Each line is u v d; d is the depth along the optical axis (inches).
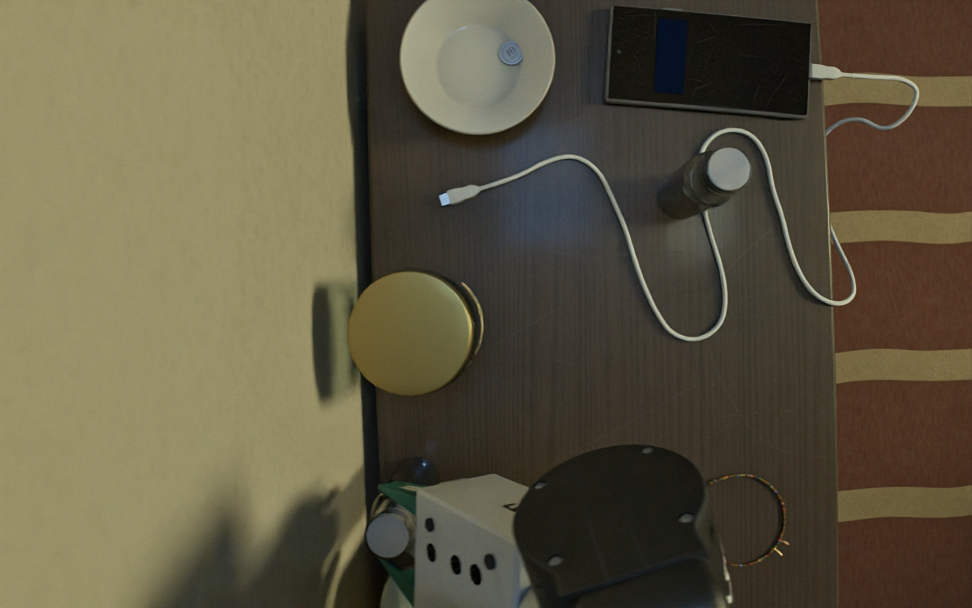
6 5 5.07
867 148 47.97
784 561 16.64
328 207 14.49
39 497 5.33
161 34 7.54
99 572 6.07
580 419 16.64
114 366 6.50
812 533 16.64
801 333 16.64
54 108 5.67
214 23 8.96
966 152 47.91
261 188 10.61
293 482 11.62
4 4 5.04
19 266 5.22
